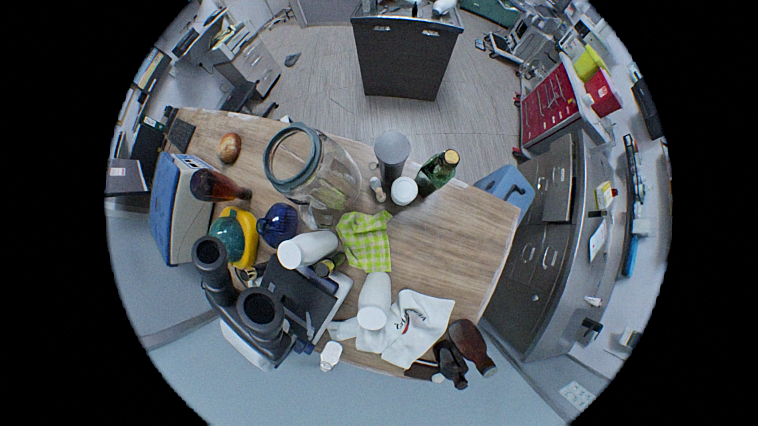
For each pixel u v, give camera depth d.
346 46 1.637
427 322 0.383
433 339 0.399
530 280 0.832
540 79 1.214
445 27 0.694
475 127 1.545
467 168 1.513
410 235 0.434
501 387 0.361
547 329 0.508
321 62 1.616
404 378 0.398
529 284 0.821
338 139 0.453
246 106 1.433
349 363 0.403
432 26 0.707
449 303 0.417
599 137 0.575
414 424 0.216
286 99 1.577
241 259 0.379
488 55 1.642
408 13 0.692
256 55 1.046
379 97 1.567
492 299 1.115
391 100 1.564
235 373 0.181
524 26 1.037
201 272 0.085
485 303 0.419
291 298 0.288
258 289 0.106
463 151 1.525
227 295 0.116
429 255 0.431
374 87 1.432
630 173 0.354
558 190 0.760
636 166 0.287
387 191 0.442
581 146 0.606
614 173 0.569
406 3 0.707
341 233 0.393
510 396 0.291
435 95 1.453
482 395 0.332
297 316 0.284
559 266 0.642
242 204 0.440
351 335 0.405
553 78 0.834
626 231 0.405
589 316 0.485
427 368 0.363
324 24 1.660
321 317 0.285
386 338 0.335
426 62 1.059
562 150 0.759
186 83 0.619
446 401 0.318
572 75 0.585
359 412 0.239
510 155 1.526
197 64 0.600
